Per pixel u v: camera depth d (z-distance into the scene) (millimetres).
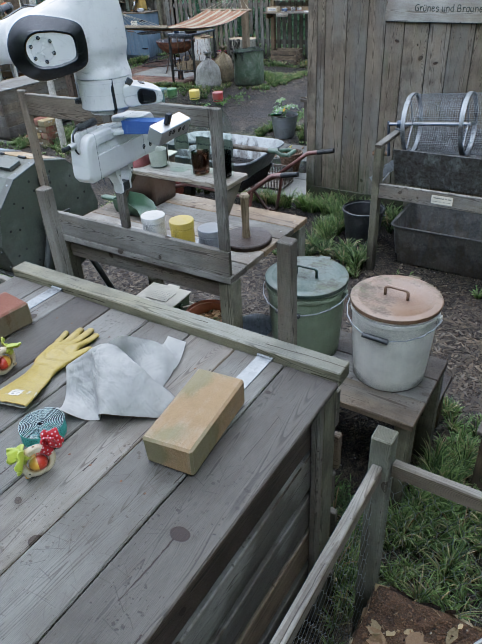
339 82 4119
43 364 1421
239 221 2414
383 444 1141
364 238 3958
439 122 3261
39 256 2738
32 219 2649
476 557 1988
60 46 836
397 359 1931
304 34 11228
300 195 4564
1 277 2021
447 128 3559
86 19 842
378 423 2564
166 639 1009
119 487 1105
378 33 3816
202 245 2007
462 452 2394
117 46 876
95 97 903
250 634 1393
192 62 9282
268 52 10754
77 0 831
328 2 3893
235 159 4544
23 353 1502
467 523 2060
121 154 976
